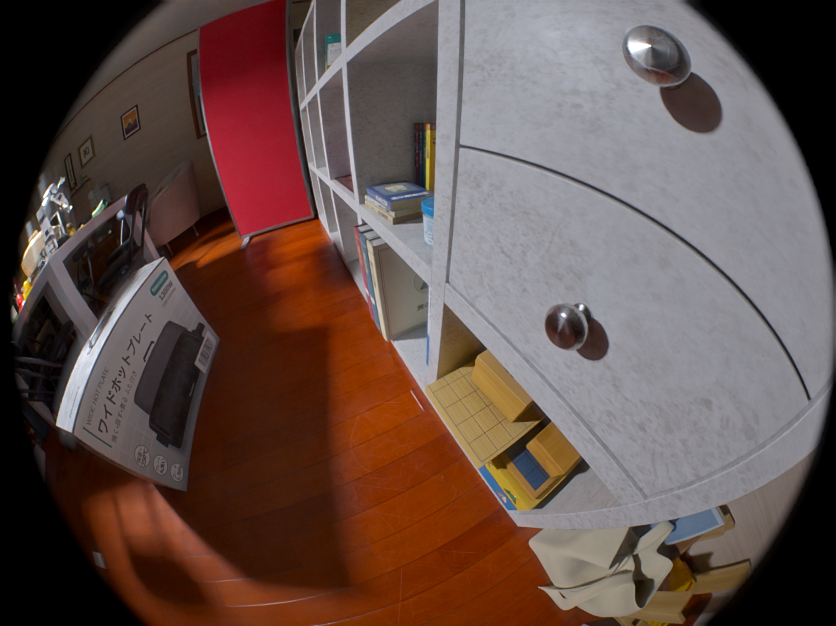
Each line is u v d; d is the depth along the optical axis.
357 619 0.235
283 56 0.652
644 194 0.083
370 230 0.551
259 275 1.049
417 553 0.365
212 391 0.601
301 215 1.432
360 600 0.274
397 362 0.717
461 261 0.270
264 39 0.507
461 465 0.510
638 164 0.078
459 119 0.174
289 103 0.892
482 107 0.146
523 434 0.374
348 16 0.202
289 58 0.695
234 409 0.571
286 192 1.279
